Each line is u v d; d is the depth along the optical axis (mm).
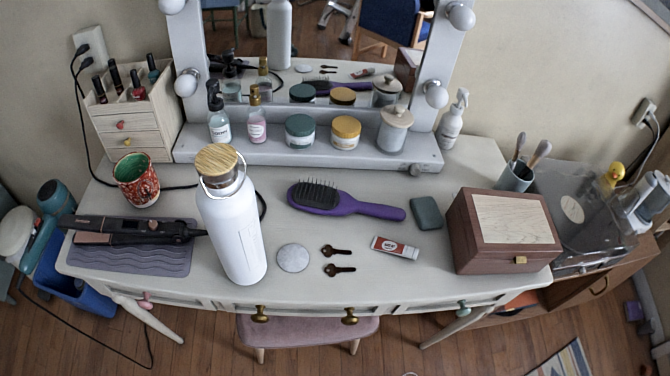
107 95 561
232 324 1125
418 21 519
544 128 812
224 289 482
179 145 637
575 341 1070
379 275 523
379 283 513
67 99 680
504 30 587
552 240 479
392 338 1138
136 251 501
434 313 1213
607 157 904
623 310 1160
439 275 528
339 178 658
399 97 658
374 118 694
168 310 1121
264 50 567
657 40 485
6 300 872
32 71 580
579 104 728
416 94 642
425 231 588
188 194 599
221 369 999
